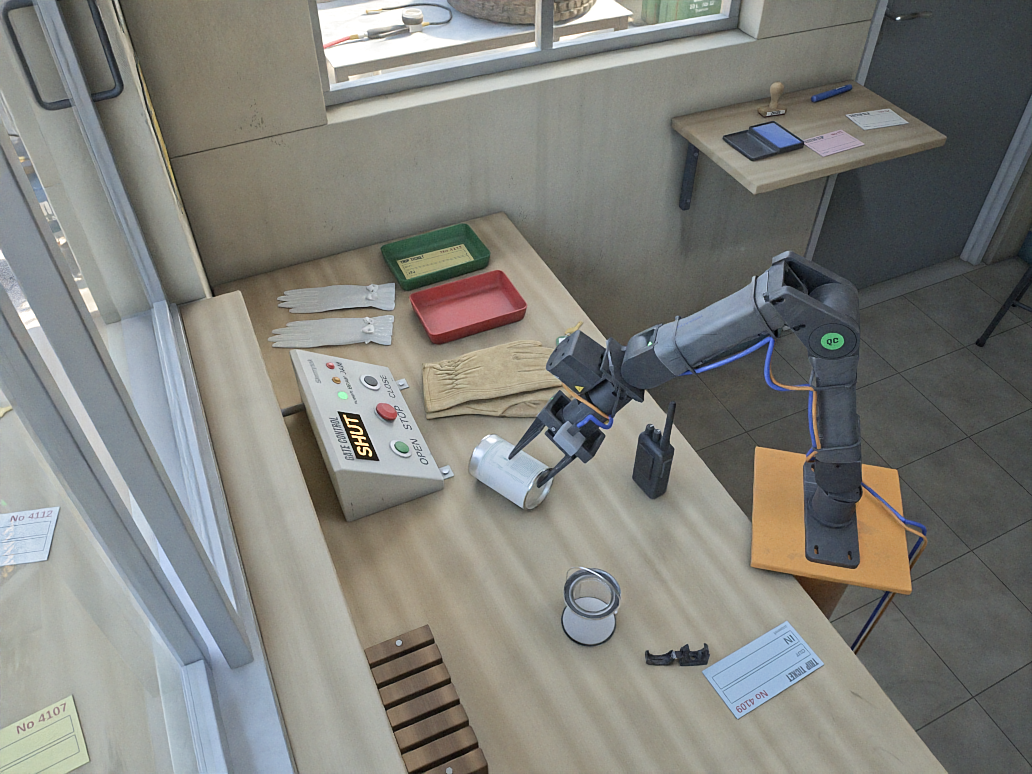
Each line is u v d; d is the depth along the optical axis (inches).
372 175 64.61
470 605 44.64
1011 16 88.58
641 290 87.51
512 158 69.24
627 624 43.82
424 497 49.89
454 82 65.18
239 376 42.73
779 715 40.17
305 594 33.56
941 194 105.44
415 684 39.77
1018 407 96.13
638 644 42.98
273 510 36.59
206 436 39.37
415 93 63.78
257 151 59.18
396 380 57.12
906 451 91.26
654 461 47.29
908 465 89.80
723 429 93.68
